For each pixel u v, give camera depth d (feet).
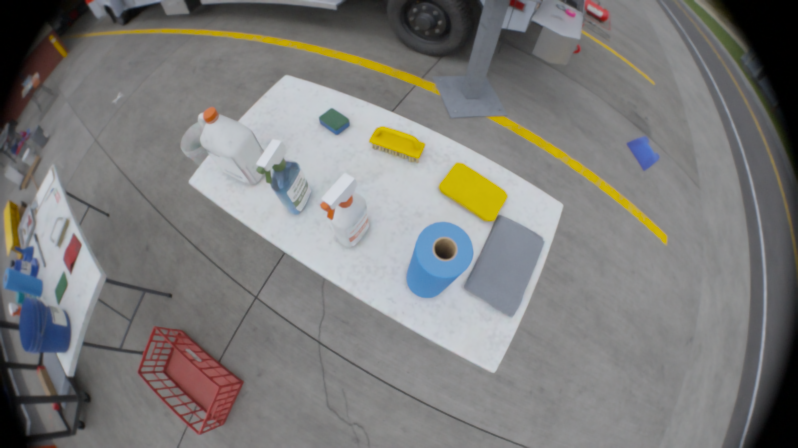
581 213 5.619
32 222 2.621
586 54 7.770
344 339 4.807
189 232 5.306
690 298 5.033
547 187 5.771
